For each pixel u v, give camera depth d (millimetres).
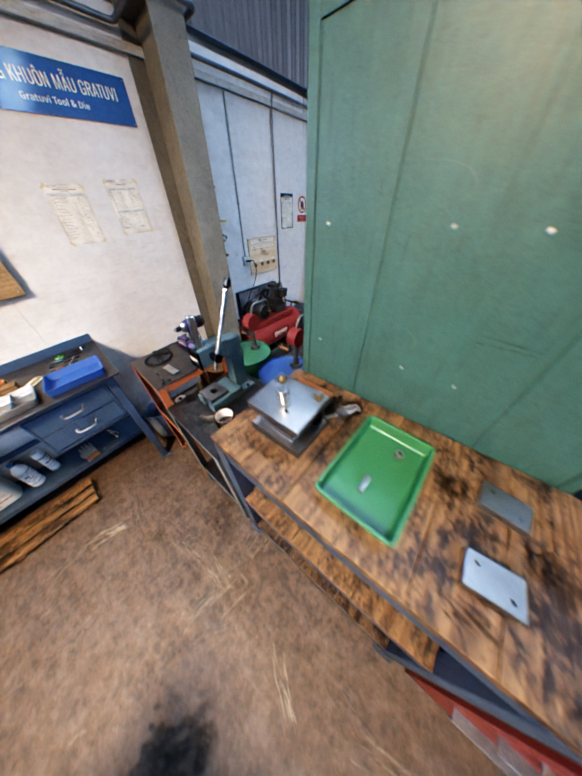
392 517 441
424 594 344
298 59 1768
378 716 713
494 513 419
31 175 960
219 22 1289
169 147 1284
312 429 608
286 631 914
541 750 305
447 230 383
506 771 450
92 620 947
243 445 611
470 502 453
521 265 341
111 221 1276
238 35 1385
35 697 758
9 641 881
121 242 1363
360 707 733
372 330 606
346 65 342
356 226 485
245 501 916
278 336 2591
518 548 380
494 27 236
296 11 1585
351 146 405
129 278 1491
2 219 952
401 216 418
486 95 270
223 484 1306
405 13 271
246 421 679
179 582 1066
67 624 933
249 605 990
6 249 1002
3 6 701
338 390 771
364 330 618
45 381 1026
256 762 650
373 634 791
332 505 473
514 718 294
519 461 510
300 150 2079
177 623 943
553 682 255
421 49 280
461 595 338
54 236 1115
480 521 422
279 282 2463
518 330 389
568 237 290
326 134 419
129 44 977
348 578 654
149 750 671
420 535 414
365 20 298
